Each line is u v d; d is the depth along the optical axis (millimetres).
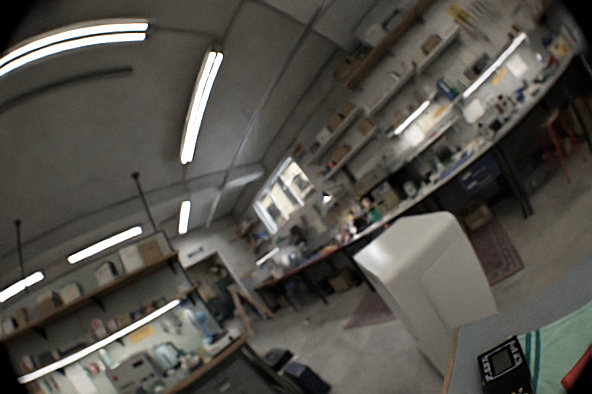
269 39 1467
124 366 663
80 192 1216
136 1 473
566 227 409
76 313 714
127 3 440
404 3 1164
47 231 973
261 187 3925
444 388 168
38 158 578
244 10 1043
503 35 745
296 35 1579
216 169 2927
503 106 983
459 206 1814
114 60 710
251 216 4494
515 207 1119
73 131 795
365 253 952
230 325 5677
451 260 553
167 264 1480
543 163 842
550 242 516
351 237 2202
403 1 1157
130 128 1282
